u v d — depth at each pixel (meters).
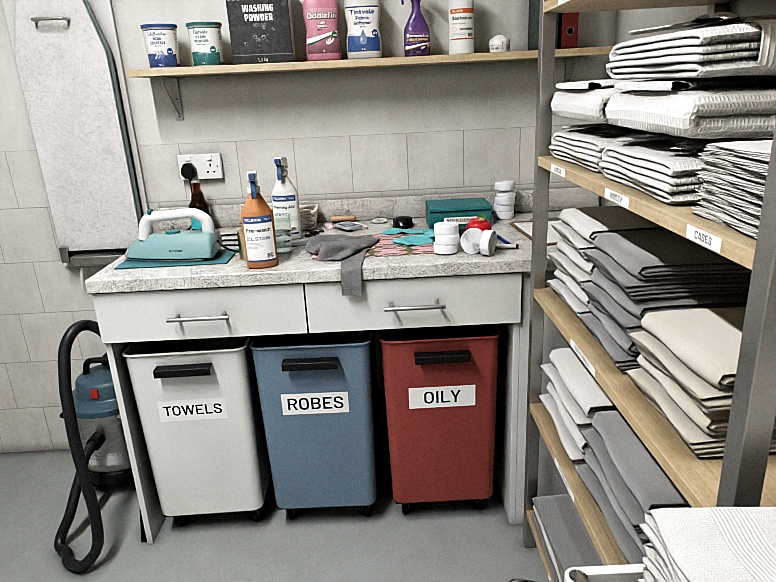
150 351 1.964
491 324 1.888
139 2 1.984
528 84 2.092
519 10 2.016
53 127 2.043
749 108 0.813
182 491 1.921
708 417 0.853
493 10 2.014
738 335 0.915
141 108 2.090
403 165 2.172
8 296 2.299
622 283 1.065
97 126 2.045
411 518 2.019
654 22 1.758
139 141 2.126
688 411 0.887
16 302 2.307
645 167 0.936
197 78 2.063
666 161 0.879
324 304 1.689
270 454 1.895
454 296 1.690
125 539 1.990
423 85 2.085
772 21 0.786
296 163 2.161
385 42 2.039
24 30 1.946
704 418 0.857
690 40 0.817
